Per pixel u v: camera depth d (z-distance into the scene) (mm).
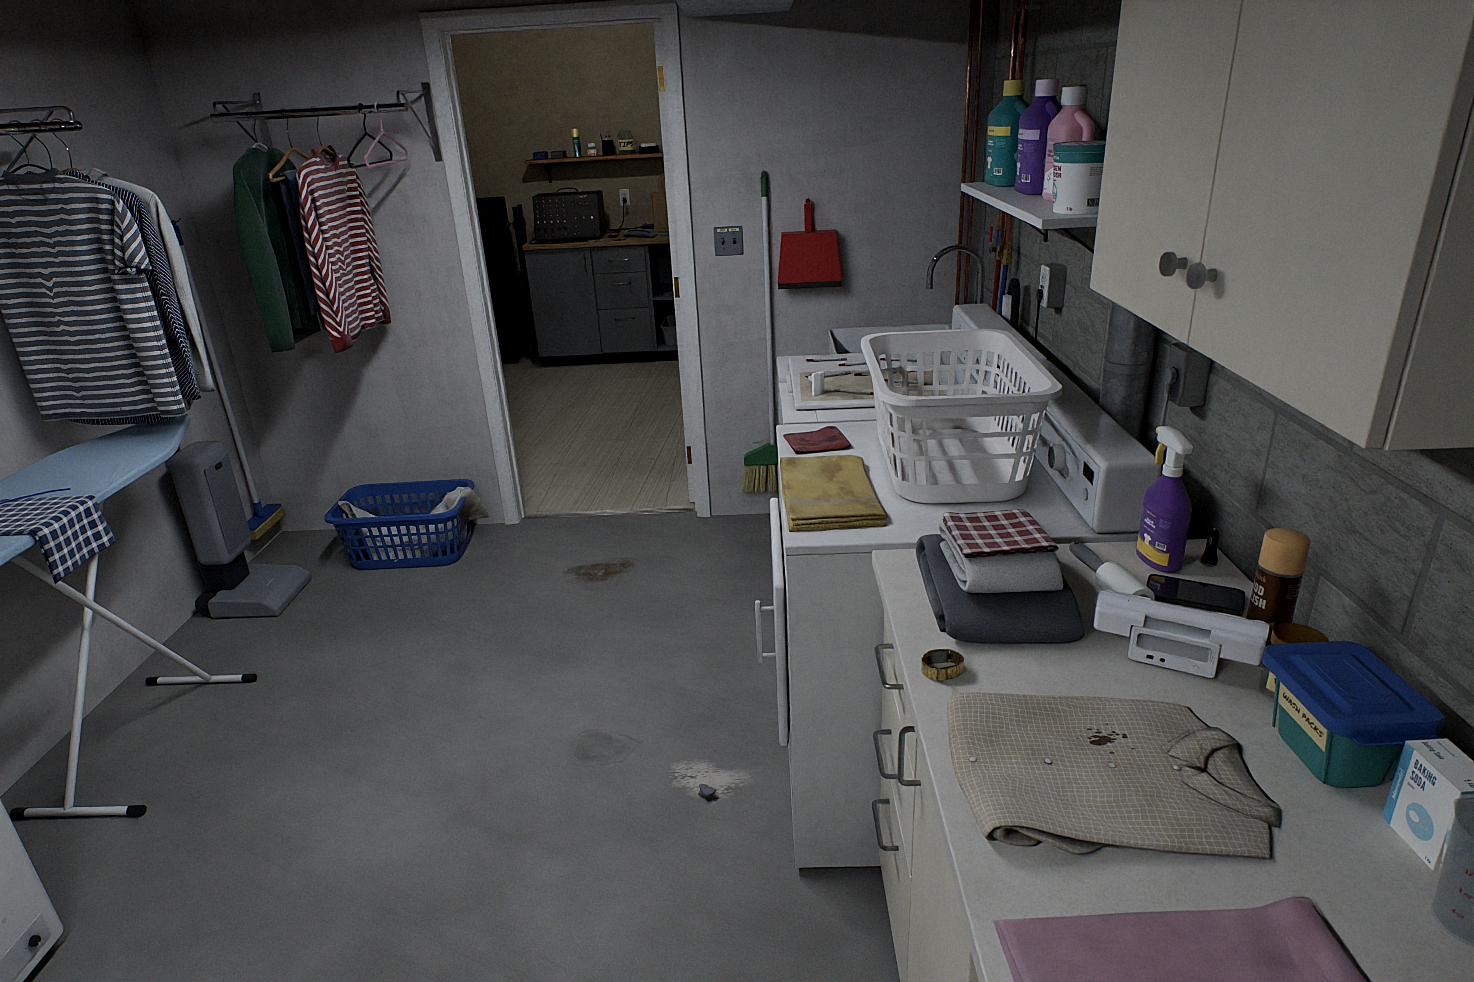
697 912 2136
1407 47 774
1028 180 2430
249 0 3323
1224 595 1577
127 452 2701
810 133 3457
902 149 3472
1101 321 2345
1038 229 2751
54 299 2589
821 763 2074
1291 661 1210
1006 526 1598
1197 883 1039
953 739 1264
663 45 3347
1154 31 1256
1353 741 1086
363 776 2636
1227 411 1725
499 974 2012
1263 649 1324
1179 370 1801
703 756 2637
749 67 3370
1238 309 1063
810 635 1933
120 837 2462
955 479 2100
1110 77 2228
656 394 5846
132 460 2634
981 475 2113
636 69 6241
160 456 2667
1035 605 1505
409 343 3839
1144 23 1287
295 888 2267
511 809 2481
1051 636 1474
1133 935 975
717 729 2745
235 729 2871
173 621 3435
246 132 3376
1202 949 956
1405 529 1255
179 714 2960
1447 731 1192
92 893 2288
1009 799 1133
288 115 3179
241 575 3603
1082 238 2459
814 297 3713
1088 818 1116
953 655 1449
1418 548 1232
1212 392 1780
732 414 3931
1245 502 1674
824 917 2104
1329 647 1230
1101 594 1445
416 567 3819
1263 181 1001
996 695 1326
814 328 3766
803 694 1997
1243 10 1029
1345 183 862
